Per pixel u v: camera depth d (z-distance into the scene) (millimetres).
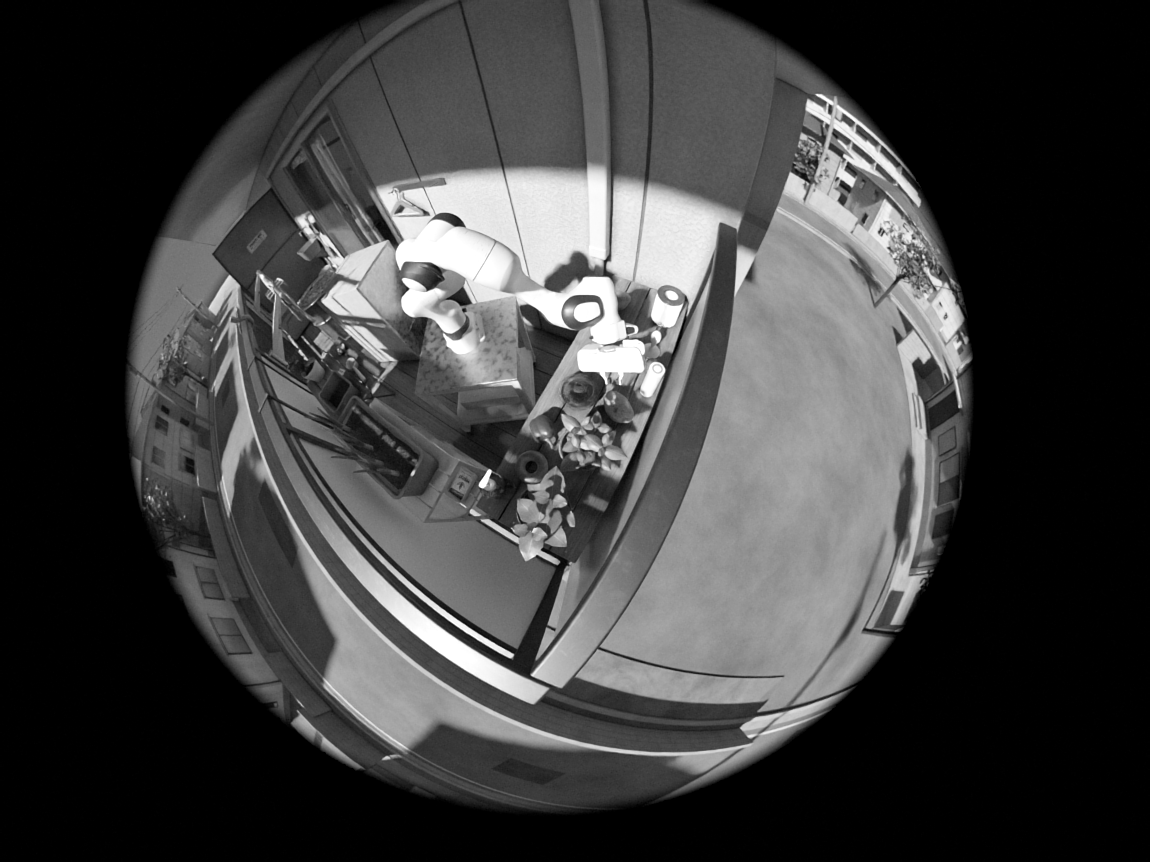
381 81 410
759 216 2663
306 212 1793
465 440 1667
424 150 844
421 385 1098
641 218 828
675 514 357
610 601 313
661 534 347
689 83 281
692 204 661
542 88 464
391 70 357
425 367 1135
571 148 672
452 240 471
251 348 776
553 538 517
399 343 1757
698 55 173
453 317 954
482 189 1003
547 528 505
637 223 851
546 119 585
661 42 179
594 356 771
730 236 611
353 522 480
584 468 688
